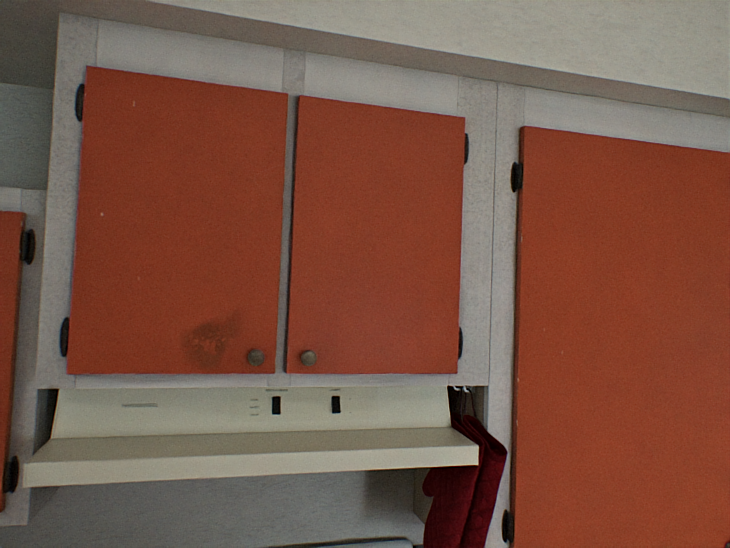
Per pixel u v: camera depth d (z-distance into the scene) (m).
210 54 0.942
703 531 1.158
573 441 1.083
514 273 1.083
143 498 1.259
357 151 0.986
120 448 0.881
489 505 0.999
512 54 1.004
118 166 0.878
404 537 1.421
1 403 0.913
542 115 1.113
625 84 1.083
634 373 1.127
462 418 1.166
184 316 0.896
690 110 1.212
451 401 1.226
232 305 0.917
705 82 1.122
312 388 1.063
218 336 0.909
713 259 1.192
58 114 0.875
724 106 1.181
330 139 0.973
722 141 1.235
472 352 1.052
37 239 0.953
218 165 0.920
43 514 1.204
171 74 0.923
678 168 1.176
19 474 0.933
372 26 0.934
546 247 1.083
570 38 1.039
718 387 1.183
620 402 1.115
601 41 1.057
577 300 1.097
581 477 1.084
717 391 1.182
